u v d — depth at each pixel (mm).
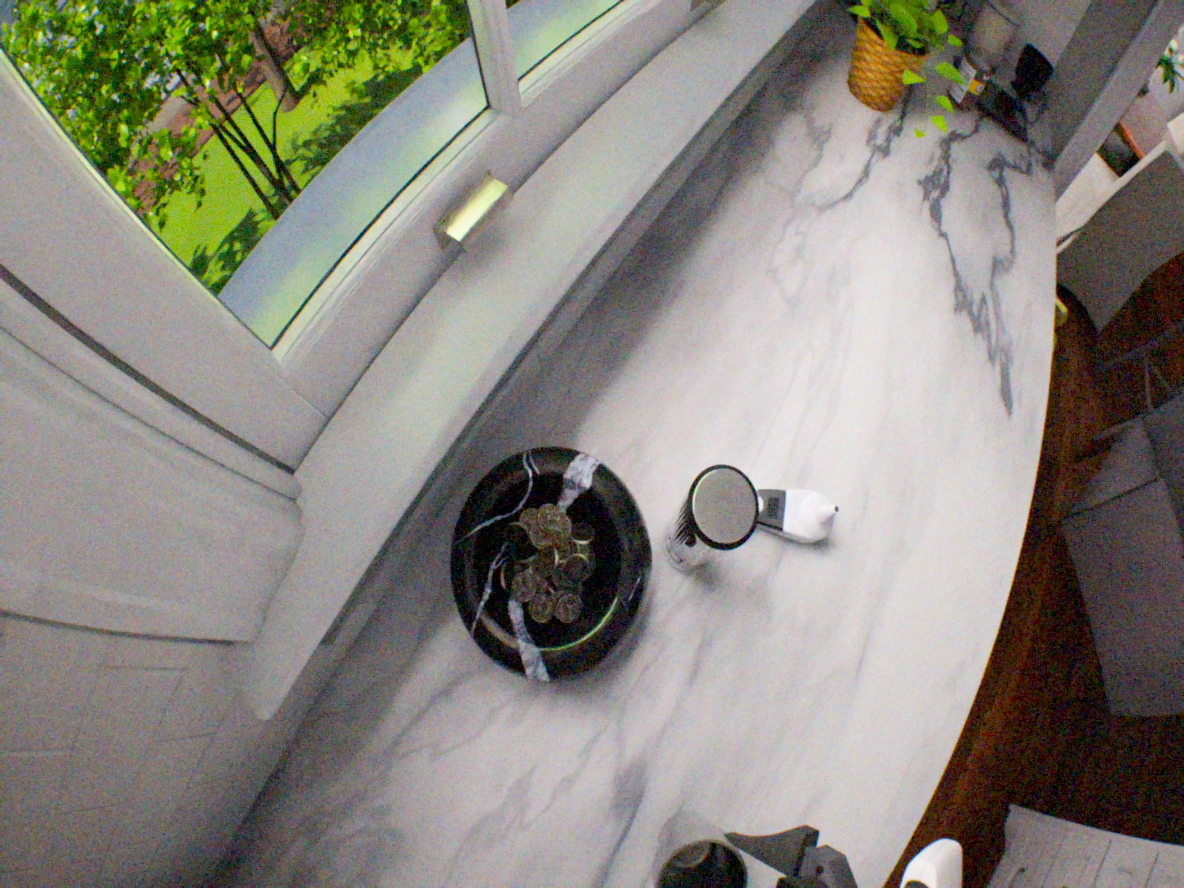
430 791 400
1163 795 730
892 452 488
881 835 355
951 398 504
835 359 527
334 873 365
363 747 414
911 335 533
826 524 439
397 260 308
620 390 526
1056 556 1233
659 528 477
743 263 573
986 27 706
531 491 443
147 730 204
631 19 372
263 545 256
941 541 451
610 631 385
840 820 368
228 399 231
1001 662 1149
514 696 431
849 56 734
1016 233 591
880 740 391
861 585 445
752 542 467
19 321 89
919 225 591
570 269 355
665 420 513
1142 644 659
